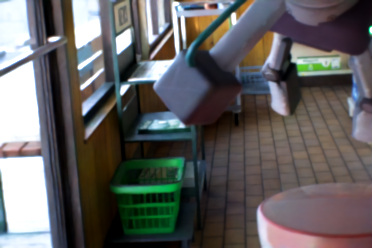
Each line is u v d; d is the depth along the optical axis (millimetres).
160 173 3996
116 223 3444
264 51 7805
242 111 6517
